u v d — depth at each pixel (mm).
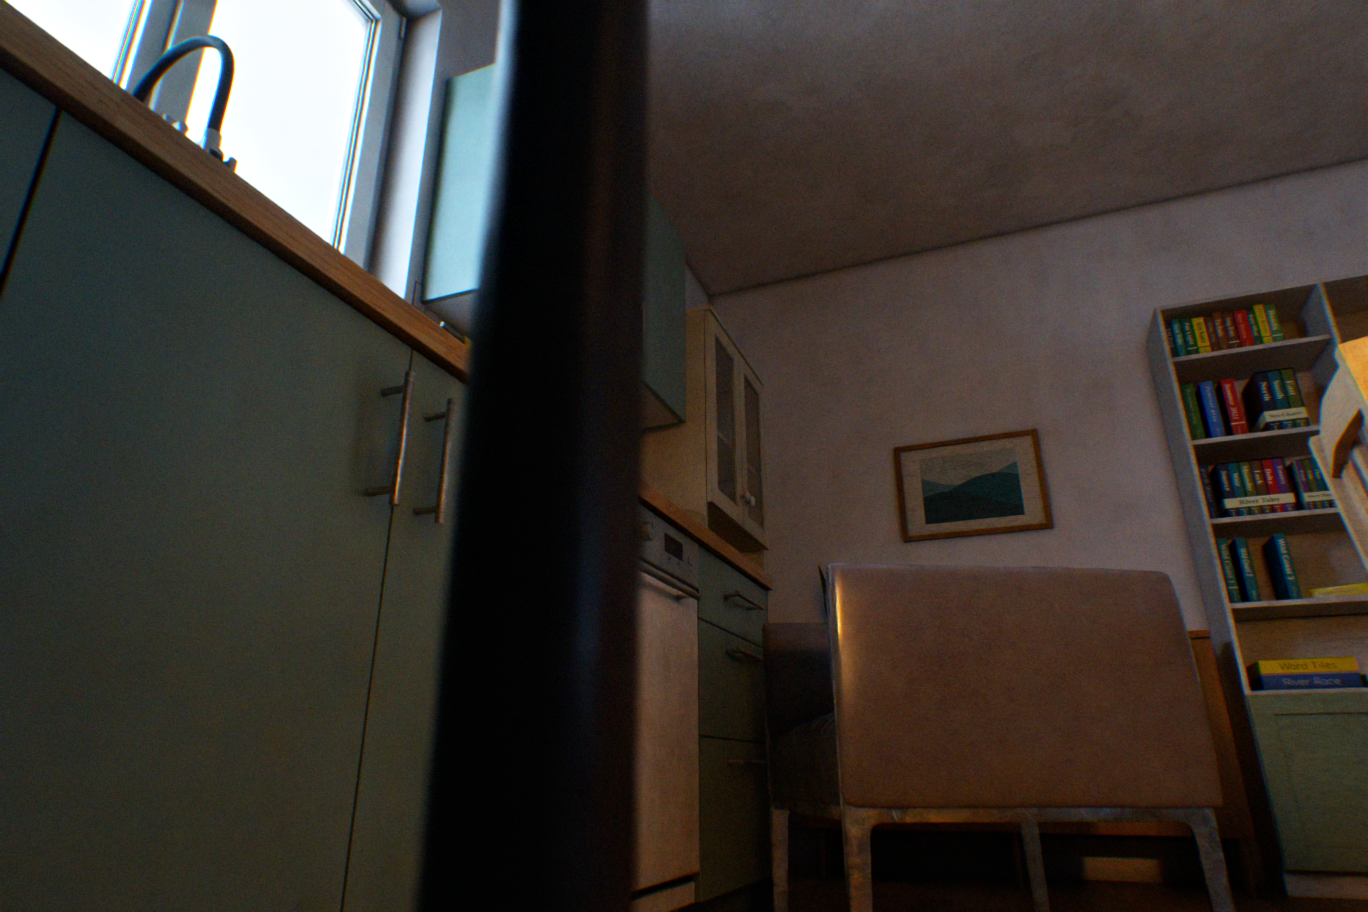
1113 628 1567
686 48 2921
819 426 3965
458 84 2315
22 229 650
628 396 130
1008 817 1451
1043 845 3068
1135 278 3632
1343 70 3005
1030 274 3817
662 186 3609
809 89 3096
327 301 948
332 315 952
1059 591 1585
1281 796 2597
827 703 2045
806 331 4159
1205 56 2949
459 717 109
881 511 3719
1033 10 2773
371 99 2186
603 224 136
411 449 1051
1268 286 3417
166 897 687
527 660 109
